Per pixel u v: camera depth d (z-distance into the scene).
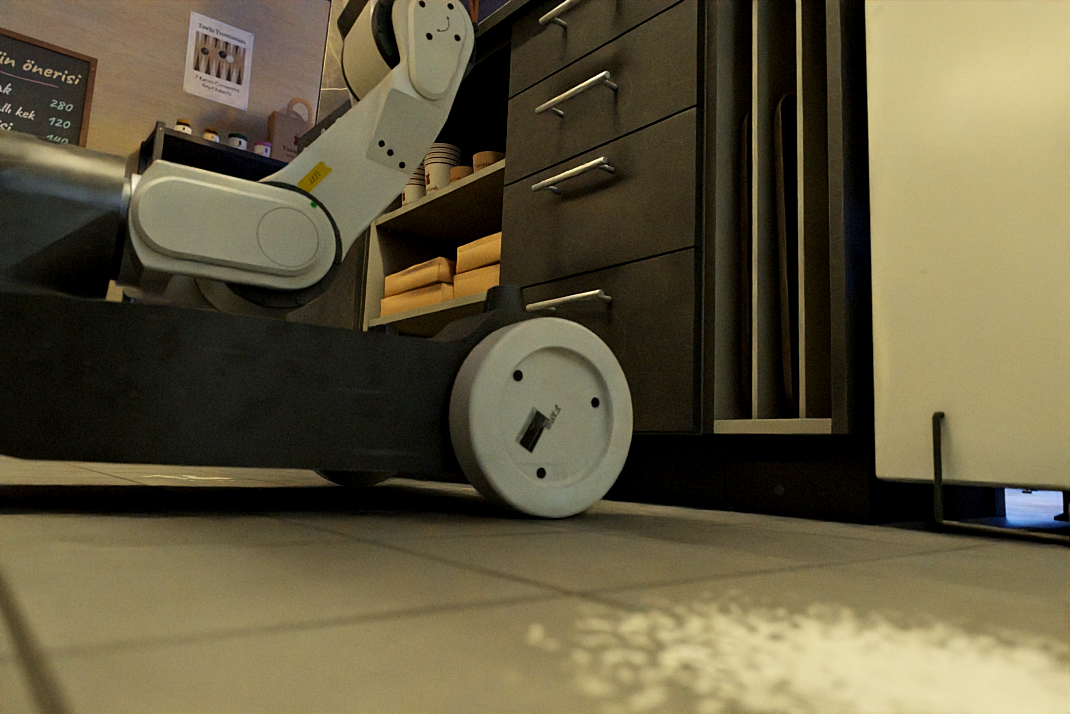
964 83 0.763
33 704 0.167
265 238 0.763
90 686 0.177
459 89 1.640
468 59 0.938
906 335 0.779
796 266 0.995
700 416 0.975
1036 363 0.683
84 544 0.410
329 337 0.662
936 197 0.772
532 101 1.325
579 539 0.547
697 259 0.995
